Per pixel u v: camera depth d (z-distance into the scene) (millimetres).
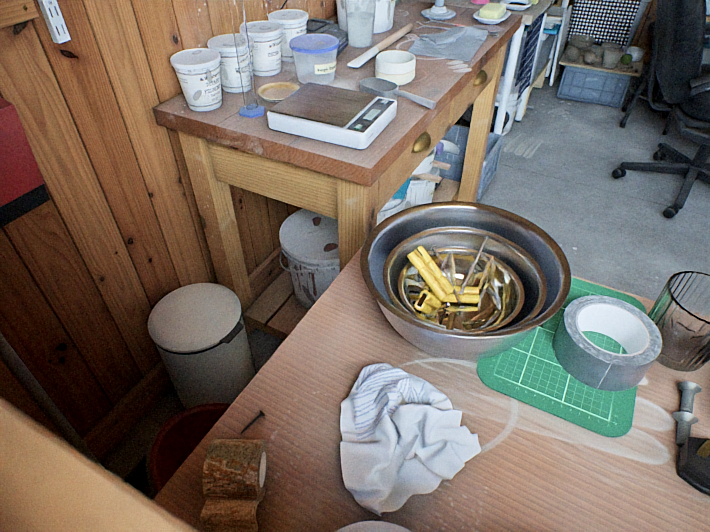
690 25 1777
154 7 1094
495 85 1845
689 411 536
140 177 1213
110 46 1032
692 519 462
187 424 1235
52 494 130
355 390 557
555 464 503
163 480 1141
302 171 1132
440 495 480
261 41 1245
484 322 637
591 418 538
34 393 951
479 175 2138
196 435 1274
